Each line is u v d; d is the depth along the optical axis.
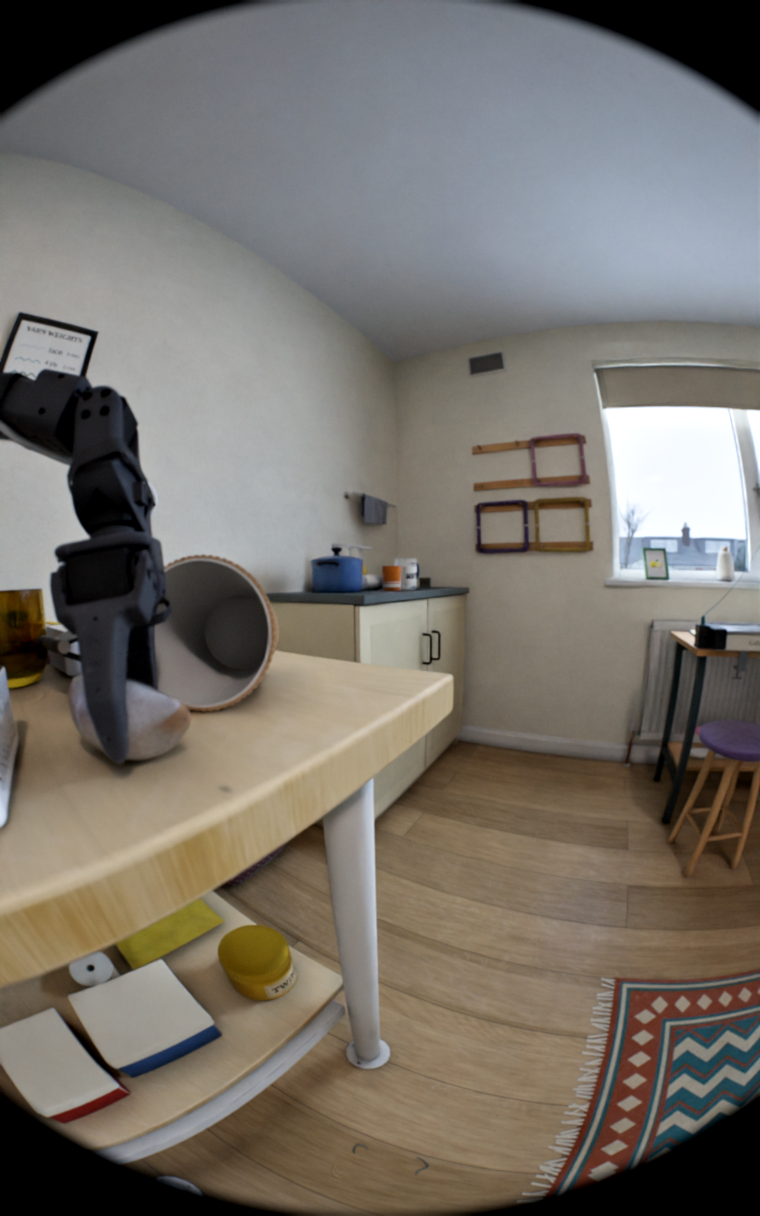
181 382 0.958
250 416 1.220
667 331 1.258
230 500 1.184
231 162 0.561
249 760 0.160
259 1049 0.233
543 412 1.699
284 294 1.267
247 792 0.133
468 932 0.732
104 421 0.129
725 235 0.513
